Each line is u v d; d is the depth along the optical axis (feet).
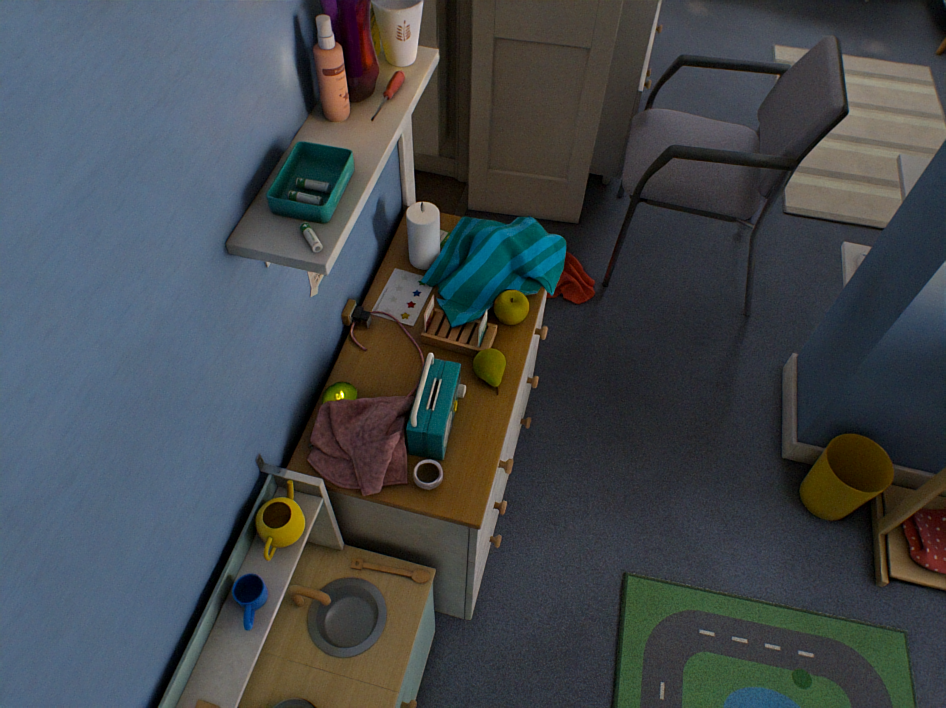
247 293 3.603
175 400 3.156
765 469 7.538
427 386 4.546
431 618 5.823
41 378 2.314
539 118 8.353
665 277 9.076
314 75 3.795
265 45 3.227
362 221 5.107
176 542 3.461
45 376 2.329
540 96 8.116
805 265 9.289
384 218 5.613
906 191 6.434
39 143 2.089
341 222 3.372
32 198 2.109
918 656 6.487
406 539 5.008
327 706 4.534
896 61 12.160
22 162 2.044
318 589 4.958
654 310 8.752
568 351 8.341
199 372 3.308
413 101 3.962
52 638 2.678
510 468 5.053
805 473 7.527
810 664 6.395
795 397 7.709
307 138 3.719
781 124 7.379
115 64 2.321
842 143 10.771
